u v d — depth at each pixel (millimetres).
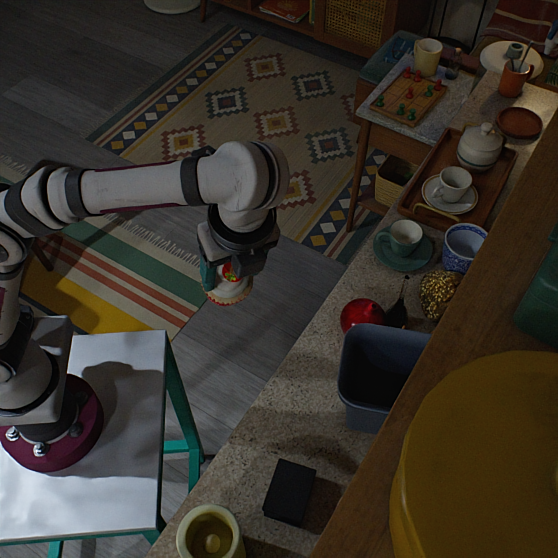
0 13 3194
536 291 363
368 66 2304
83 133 2627
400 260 1108
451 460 278
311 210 2368
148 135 2622
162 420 1098
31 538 972
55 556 1492
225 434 1823
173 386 1342
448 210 1173
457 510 265
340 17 2628
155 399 1112
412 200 1200
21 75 2875
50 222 569
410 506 265
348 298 1063
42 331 984
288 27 2832
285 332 2040
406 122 1789
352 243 2270
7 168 2491
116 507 997
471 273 425
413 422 289
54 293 2120
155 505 999
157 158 2536
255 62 2949
